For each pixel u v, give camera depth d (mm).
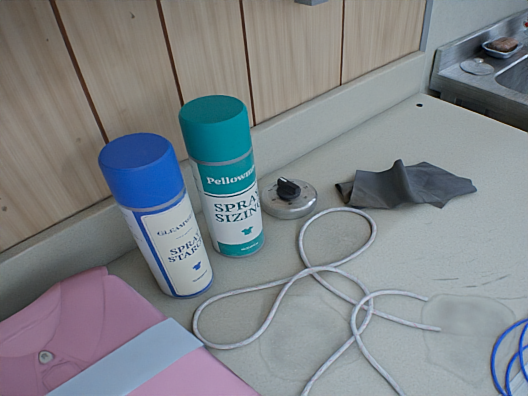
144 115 517
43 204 495
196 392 347
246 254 581
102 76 452
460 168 692
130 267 581
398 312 505
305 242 597
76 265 550
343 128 770
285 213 618
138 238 451
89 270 453
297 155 727
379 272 551
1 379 357
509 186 654
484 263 549
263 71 600
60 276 542
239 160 458
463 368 444
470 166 695
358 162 718
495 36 988
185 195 432
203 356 375
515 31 1056
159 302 537
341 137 773
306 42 620
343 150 744
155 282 560
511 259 550
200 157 449
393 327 491
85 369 366
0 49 366
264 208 639
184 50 499
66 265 539
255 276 559
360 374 450
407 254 570
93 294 428
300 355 473
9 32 362
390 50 768
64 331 396
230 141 434
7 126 414
